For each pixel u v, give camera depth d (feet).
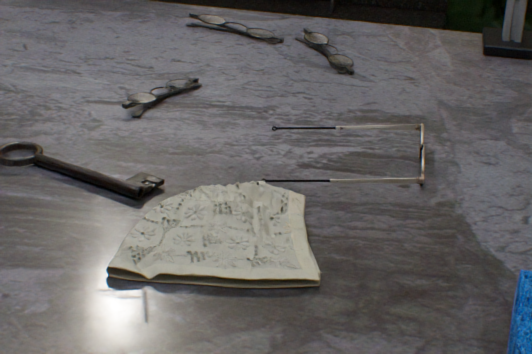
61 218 3.758
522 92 4.757
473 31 13.436
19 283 3.446
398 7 14.372
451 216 3.907
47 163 3.999
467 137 4.395
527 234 3.838
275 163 4.143
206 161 4.127
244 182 4.018
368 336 3.326
